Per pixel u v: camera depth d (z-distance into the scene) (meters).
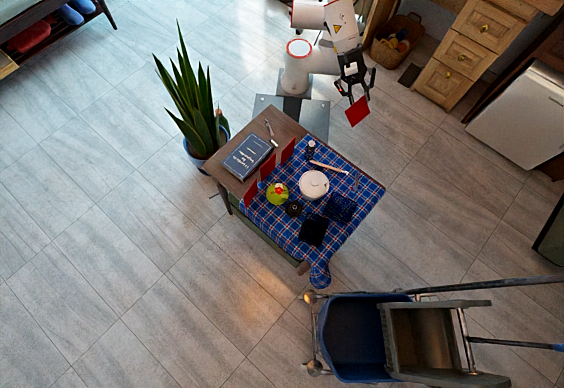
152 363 1.426
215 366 1.423
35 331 1.471
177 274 1.572
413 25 2.012
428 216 1.689
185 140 1.576
